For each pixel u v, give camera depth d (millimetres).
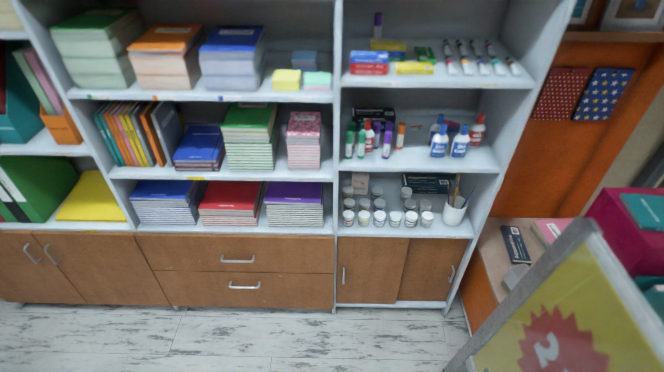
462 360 1467
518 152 1597
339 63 978
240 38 1063
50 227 1451
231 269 1572
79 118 1115
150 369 1638
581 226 946
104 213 1486
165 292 1703
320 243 1445
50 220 1479
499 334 1262
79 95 1057
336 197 1305
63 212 1490
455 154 1228
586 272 927
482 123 1243
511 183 1716
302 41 1275
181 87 1059
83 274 1620
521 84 1007
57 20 1022
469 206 1488
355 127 1354
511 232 1601
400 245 1477
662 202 1166
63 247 1496
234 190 1467
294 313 1842
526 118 1077
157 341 1733
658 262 1098
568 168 1650
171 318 1820
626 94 1406
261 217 1495
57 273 1619
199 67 1119
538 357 1059
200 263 1548
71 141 1210
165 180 1431
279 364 1656
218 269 1574
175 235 1436
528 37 1048
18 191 1352
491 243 1575
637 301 787
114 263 1561
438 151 1217
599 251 900
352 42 1219
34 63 1060
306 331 1772
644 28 1191
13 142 1217
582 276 938
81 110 1124
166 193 1376
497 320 1263
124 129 1180
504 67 1075
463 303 1795
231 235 1437
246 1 1193
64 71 1051
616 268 850
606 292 862
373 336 1754
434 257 1556
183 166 1259
